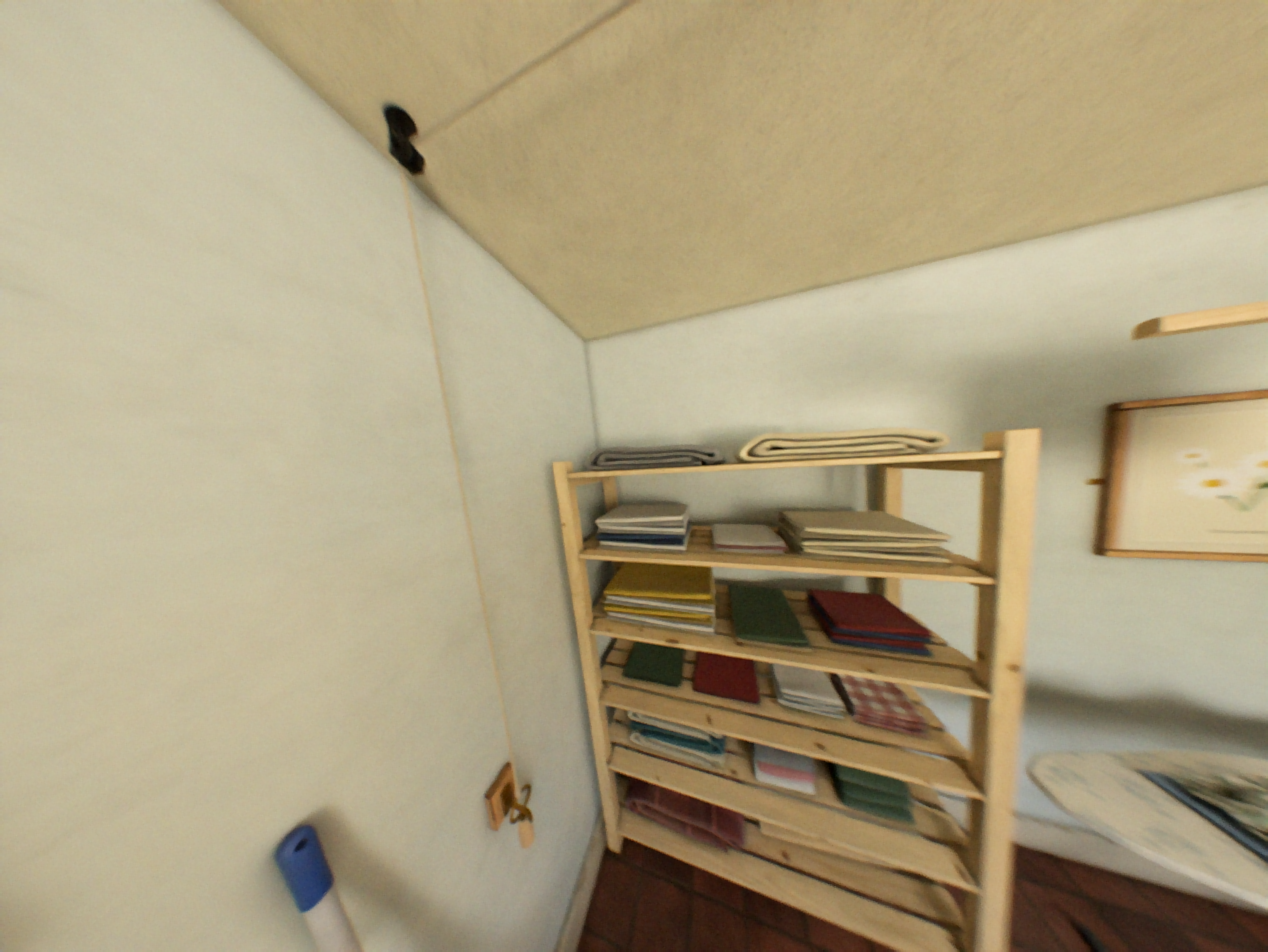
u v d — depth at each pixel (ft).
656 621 2.673
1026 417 2.476
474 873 1.635
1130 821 1.628
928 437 1.818
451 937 1.482
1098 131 1.525
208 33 0.932
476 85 1.198
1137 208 2.060
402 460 1.419
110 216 0.753
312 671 1.057
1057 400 2.400
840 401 2.898
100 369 0.727
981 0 1.050
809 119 1.391
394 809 1.278
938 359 2.605
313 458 1.103
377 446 1.317
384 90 1.197
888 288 2.644
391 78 1.162
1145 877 2.641
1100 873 2.709
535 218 1.847
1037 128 1.492
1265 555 2.128
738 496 3.369
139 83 0.807
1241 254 2.001
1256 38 1.197
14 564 0.623
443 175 1.549
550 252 2.144
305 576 1.058
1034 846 2.888
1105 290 2.225
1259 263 1.983
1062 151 1.619
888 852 2.155
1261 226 1.958
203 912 0.810
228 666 0.880
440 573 1.568
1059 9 1.084
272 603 0.976
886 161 1.616
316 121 1.187
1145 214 2.108
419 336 1.551
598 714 2.840
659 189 1.702
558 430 2.900
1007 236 2.262
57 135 0.697
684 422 3.443
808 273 2.576
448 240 1.778
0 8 0.649
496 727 1.863
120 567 0.733
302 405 1.084
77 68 0.726
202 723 0.830
